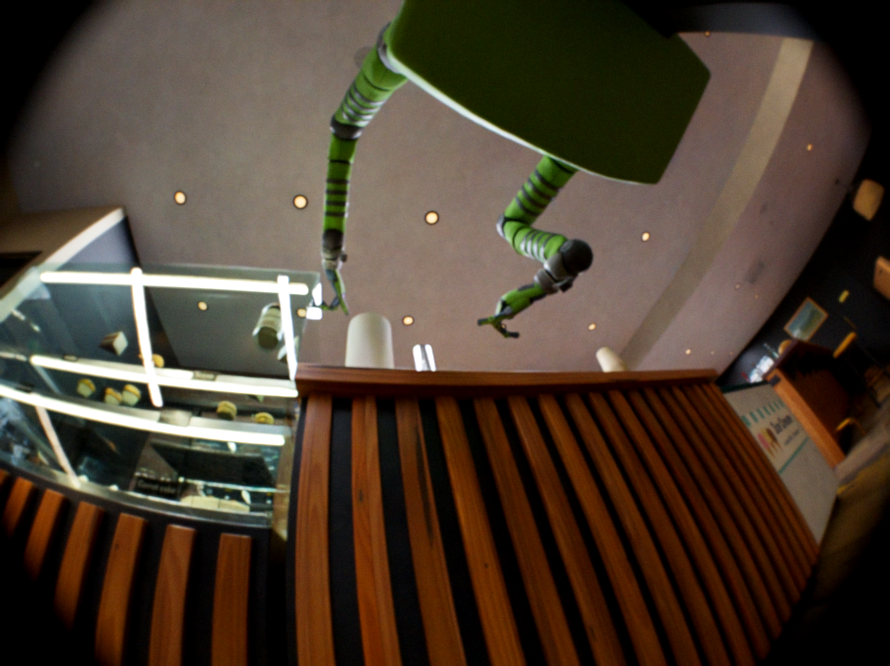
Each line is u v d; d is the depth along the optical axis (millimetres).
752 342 4672
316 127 1804
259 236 2247
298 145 1857
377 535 354
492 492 463
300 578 280
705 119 2031
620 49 289
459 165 2208
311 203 2180
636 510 455
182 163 1658
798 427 932
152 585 197
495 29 270
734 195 2486
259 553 291
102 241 1472
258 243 2285
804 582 285
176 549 238
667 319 3576
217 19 1070
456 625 278
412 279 2854
